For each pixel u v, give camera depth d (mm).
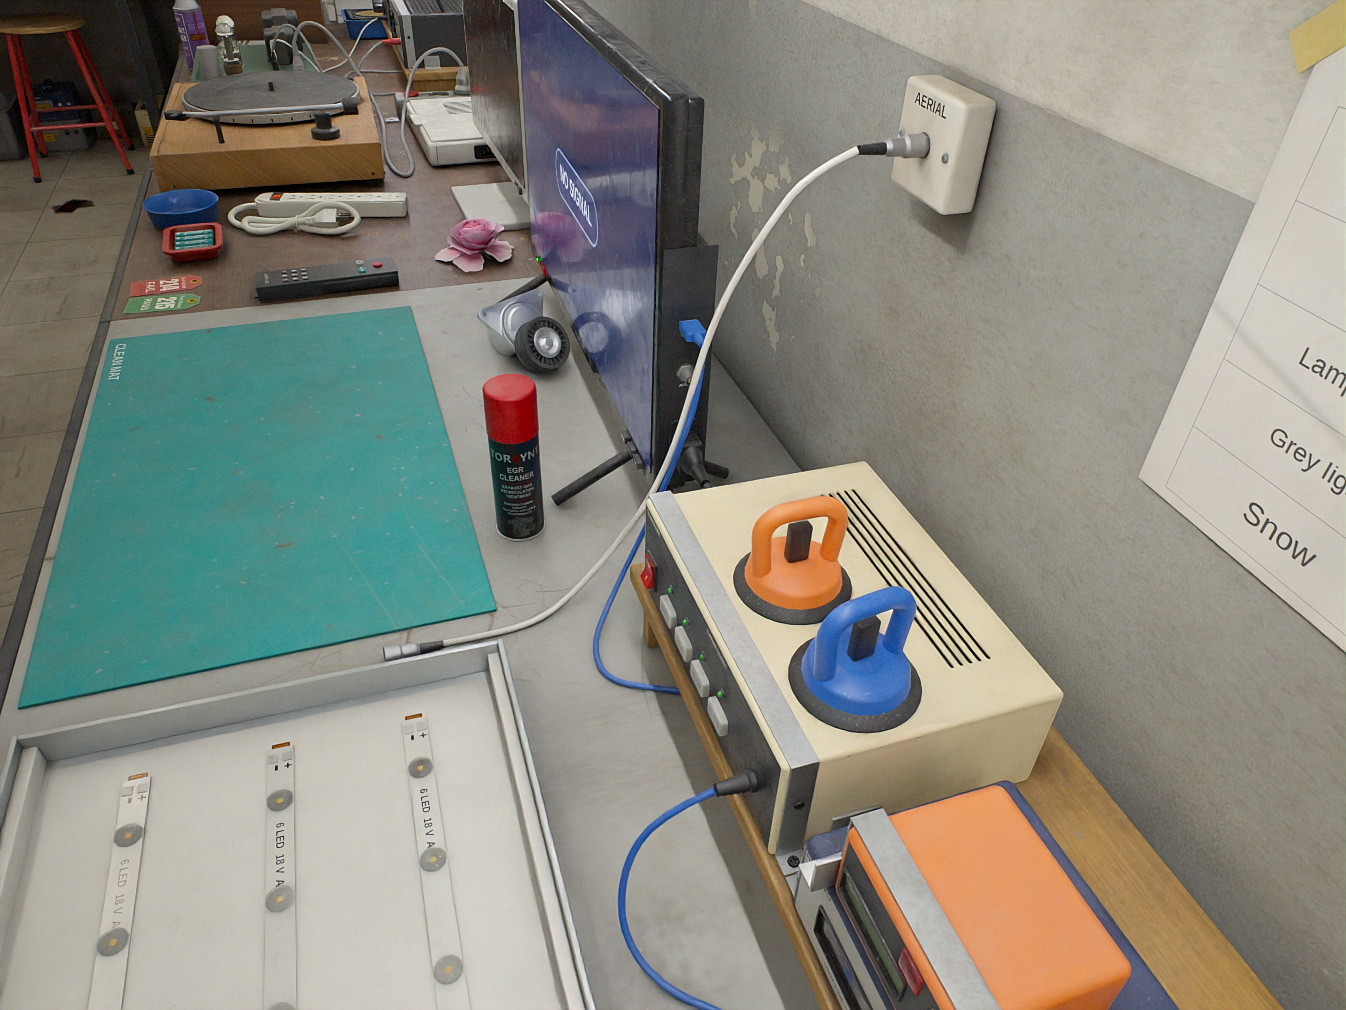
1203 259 459
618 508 886
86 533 827
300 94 1619
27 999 516
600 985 536
